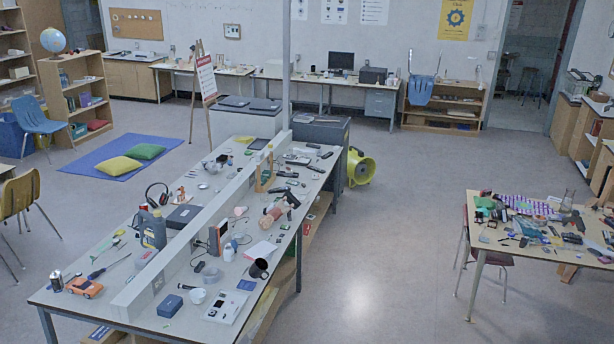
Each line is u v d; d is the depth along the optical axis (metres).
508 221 3.423
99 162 5.997
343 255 4.235
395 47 7.358
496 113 8.383
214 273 2.720
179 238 2.847
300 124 4.729
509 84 9.538
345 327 3.403
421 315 3.537
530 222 3.387
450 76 7.313
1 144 6.002
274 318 3.472
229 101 5.096
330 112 8.103
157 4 8.162
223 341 2.249
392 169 6.016
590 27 6.518
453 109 7.294
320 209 4.519
